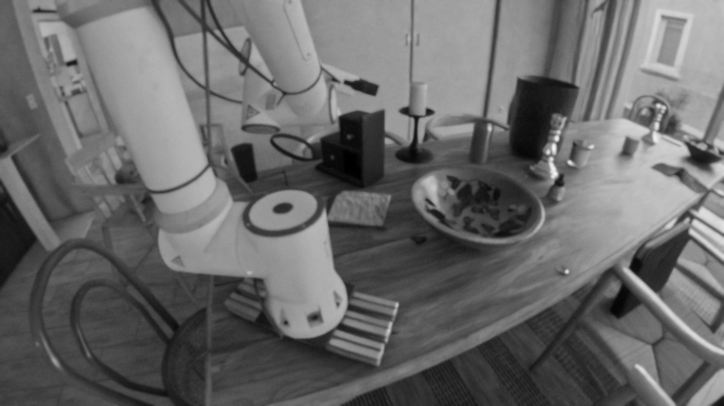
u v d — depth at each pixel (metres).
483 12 2.657
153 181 0.300
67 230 1.919
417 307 0.539
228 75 2.086
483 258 0.642
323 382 0.418
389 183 0.934
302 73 0.389
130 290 1.458
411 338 0.483
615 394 0.449
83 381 0.375
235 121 2.256
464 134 3.434
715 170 1.055
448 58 2.831
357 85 0.617
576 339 1.164
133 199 1.041
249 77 0.501
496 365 1.117
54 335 1.119
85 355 0.427
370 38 2.466
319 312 0.445
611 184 0.918
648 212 0.762
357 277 0.608
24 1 1.231
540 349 1.153
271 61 0.352
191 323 0.819
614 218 0.744
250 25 0.286
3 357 0.922
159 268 1.627
